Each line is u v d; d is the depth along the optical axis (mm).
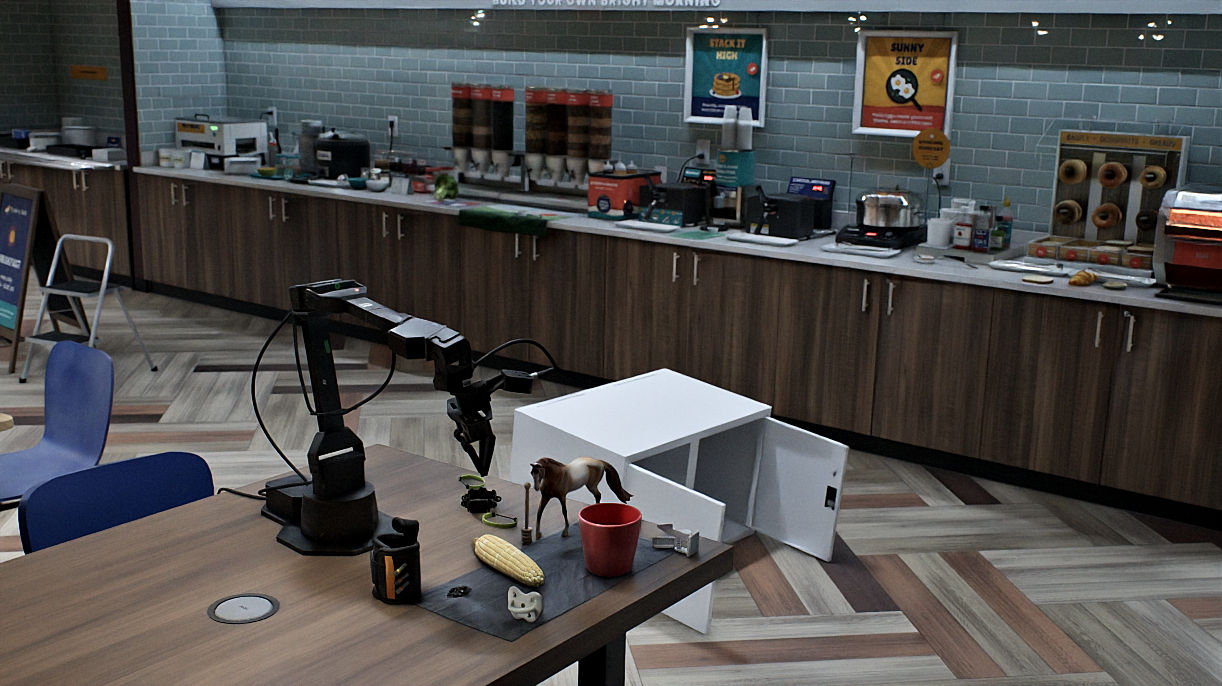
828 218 6361
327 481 2224
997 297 5226
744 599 4232
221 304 8442
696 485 4939
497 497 2436
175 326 7904
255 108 8951
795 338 5825
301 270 7812
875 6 6012
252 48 8859
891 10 5969
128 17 8447
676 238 6085
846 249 5765
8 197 6949
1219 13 5150
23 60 10108
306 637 1895
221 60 9050
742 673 3739
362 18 8171
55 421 4091
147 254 8752
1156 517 5047
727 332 6040
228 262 8230
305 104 8633
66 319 7167
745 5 6420
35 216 6699
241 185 7968
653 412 4469
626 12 6957
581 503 2461
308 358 2230
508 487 2539
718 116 6711
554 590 2071
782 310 5841
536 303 6722
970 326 5317
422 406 6330
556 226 6512
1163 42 5372
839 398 5744
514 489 2528
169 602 2001
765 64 6481
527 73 7442
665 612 4074
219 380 6718
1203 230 4793
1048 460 5217
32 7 10100
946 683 3706
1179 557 4656
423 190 7591
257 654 1841
